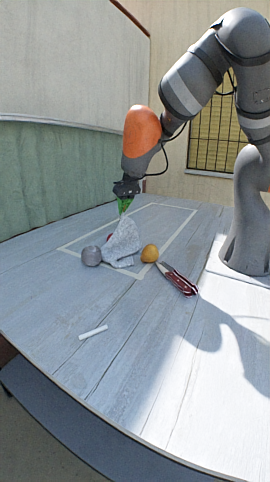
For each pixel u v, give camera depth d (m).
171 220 1.306
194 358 0.409
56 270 0.706
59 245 0.898
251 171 0.633
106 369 0.381
